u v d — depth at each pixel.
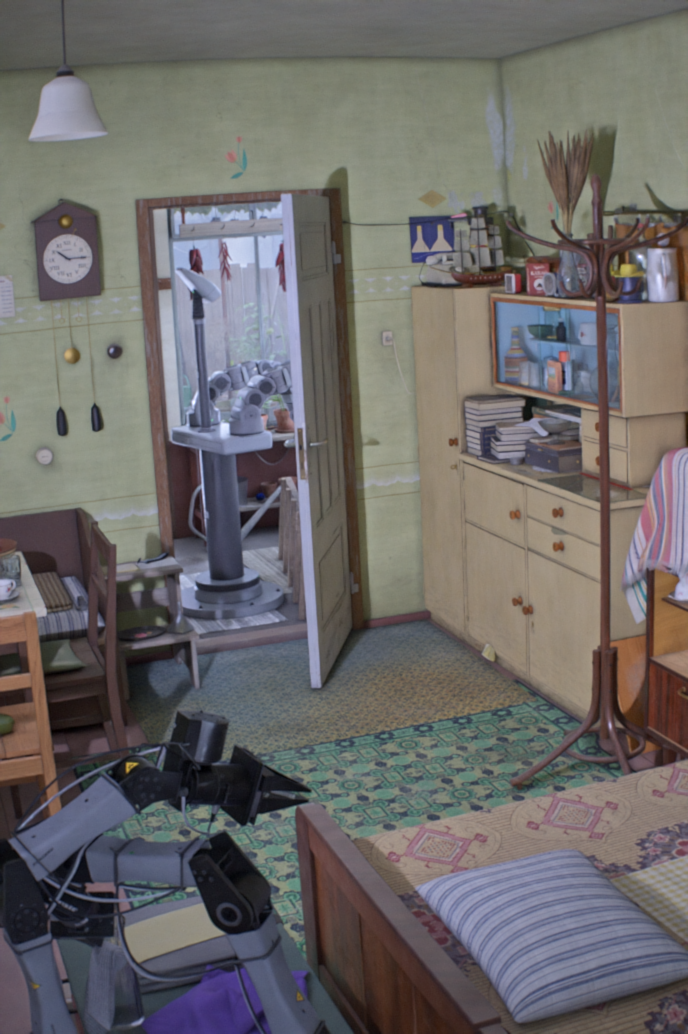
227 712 4.890
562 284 3.785
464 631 5.500
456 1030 1.869
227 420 7.488
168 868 1.702
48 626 4.653
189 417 6.277
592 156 4.926
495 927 2.023
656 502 3.932
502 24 4.514
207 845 1.742
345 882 2.328
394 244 5.539
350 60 5.297
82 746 4.621
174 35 4.381
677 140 4.359
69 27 3.992
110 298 5.168
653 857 2.411
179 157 5.141
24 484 5.202
